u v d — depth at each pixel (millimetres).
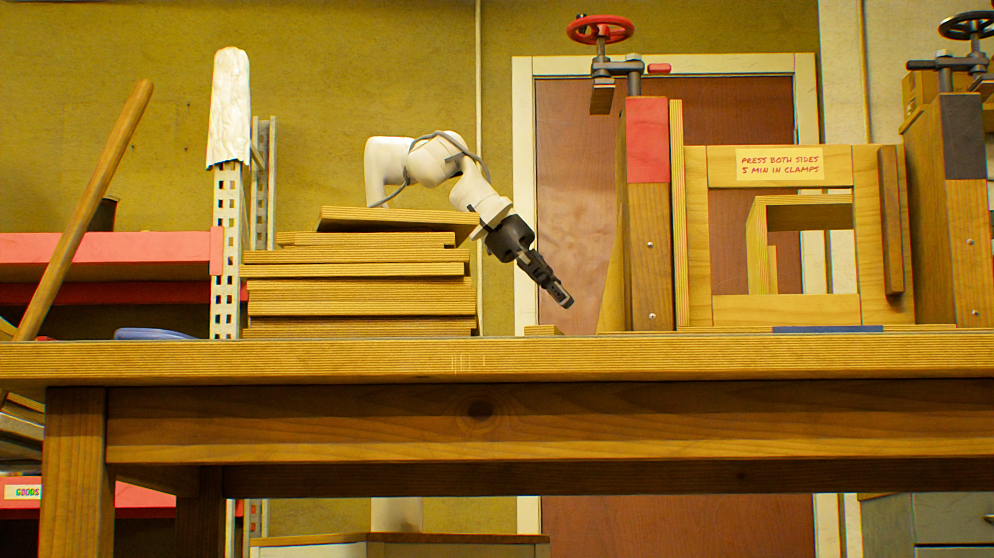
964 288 1885
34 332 1874
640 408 1761
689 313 2067
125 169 4602
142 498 3786
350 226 1850
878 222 2088
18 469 2478
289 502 4405
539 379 1748
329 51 4667
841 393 1761
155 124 4628
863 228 2086
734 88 4631
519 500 4385
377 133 4615
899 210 2061
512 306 4508
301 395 1768
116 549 4385
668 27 4669
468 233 1892
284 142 4613
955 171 1913
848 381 1764
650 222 1905
